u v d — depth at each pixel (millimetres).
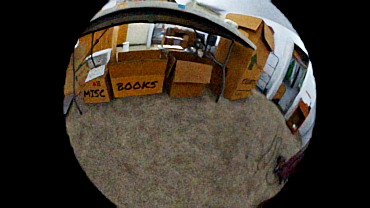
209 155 553
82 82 343
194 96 1010
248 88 1183
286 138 843
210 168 482
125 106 663
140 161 402
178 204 249
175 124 684
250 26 577
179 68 705
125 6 146
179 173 419
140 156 430
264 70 1973
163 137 577
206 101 1000
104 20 147
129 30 1853
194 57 1050
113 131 465
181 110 816
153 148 495
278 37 1130
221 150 601
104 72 510
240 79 962
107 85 550
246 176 427
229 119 877
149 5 205
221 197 305
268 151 629
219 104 1021
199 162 501
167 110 765
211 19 356
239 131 781
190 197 303
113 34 947
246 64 852
